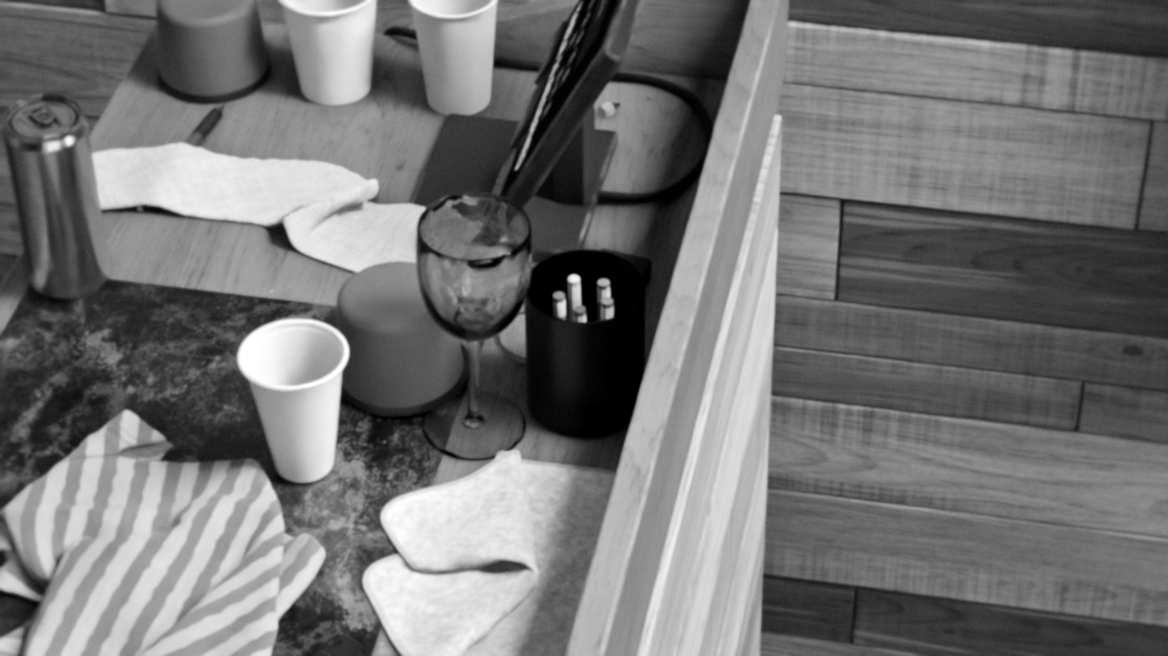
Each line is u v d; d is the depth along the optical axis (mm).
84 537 1691
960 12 2292
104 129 2085
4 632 1661
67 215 1864
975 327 2500
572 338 1744
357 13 2055
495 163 2026
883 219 2443
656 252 1958
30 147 1827
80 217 1871
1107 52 2291
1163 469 2561
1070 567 2661
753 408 2195
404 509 1741
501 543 1688
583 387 1770
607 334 1745
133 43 2480
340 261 1946
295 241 1958
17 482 1767
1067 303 2462
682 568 1826
